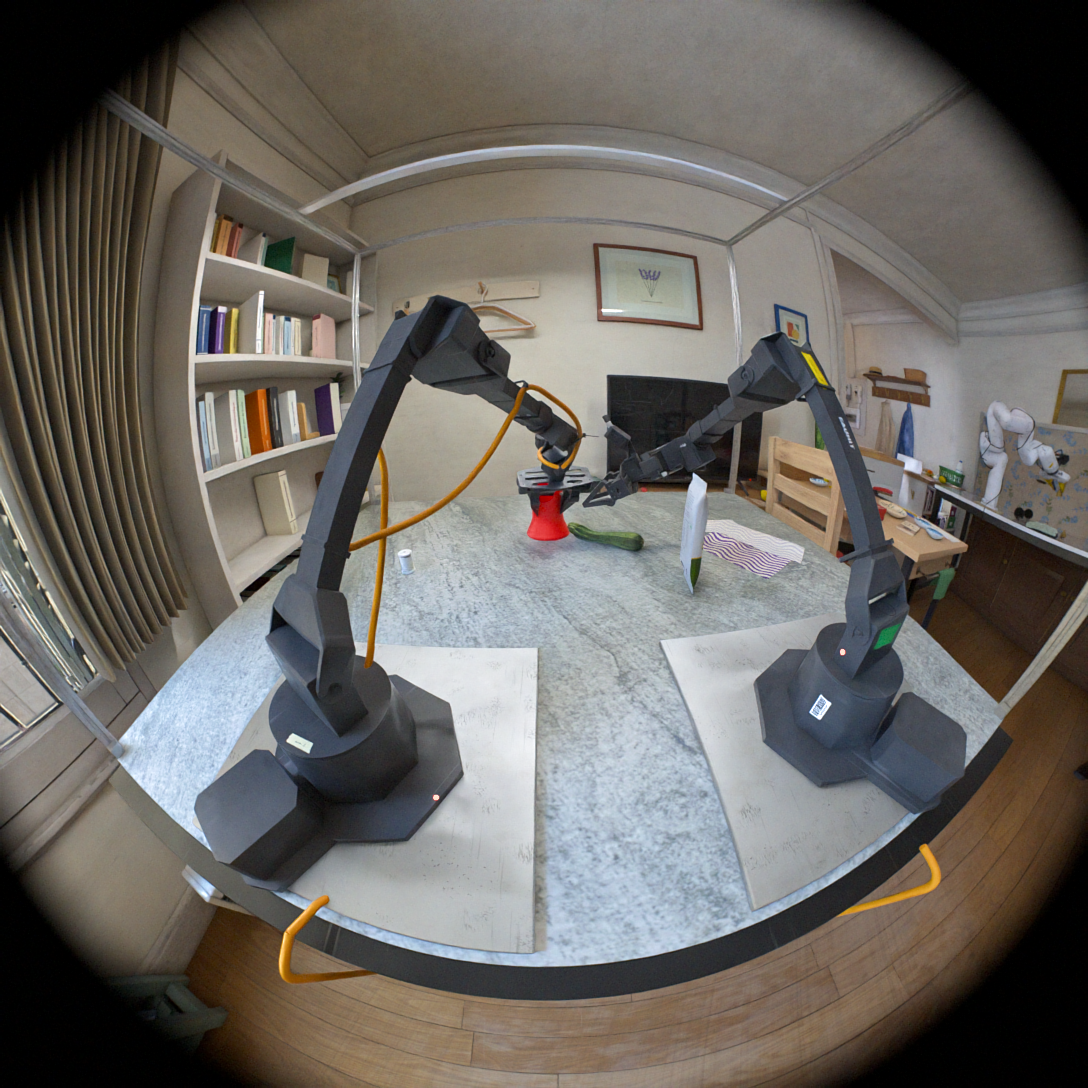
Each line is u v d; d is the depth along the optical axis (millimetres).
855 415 2674
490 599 533
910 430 1773
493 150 368
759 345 278
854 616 197
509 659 390
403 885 134
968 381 844
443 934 99
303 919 70
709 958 65
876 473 1382
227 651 360
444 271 1148
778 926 68
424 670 370
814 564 570
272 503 836
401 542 769
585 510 937
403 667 373
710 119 439
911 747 115
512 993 59
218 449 604
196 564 523
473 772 247
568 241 1090
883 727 171
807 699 231
